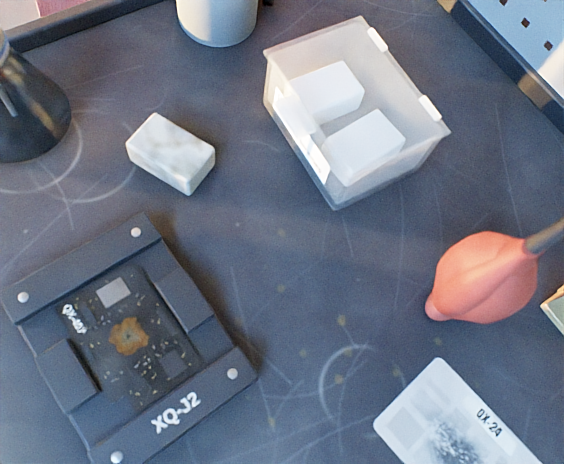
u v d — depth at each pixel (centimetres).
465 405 30.9
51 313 29.4
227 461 28.3
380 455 29.3
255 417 29.4
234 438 28.8
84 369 27.9
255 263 33.0
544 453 30.4
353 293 33.0
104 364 28.4
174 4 40.9
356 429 29.7
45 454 27.4
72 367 27.8
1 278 30.8
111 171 34.4
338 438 29.4
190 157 33.1
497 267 25.0
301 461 28.7
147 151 32.9
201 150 33.4
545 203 37.4
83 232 32.5
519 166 38.5
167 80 37.9
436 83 40.7
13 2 81.9
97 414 27.6
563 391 32.0
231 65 39.1
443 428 30.3
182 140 33.5
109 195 33.7
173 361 28.8
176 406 27.6
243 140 36.6
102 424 27.4
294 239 34.0
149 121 33.8
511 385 31.8
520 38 40.0
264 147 36.6
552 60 38.6
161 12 40.4
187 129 36.4
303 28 41.4
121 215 33.3
